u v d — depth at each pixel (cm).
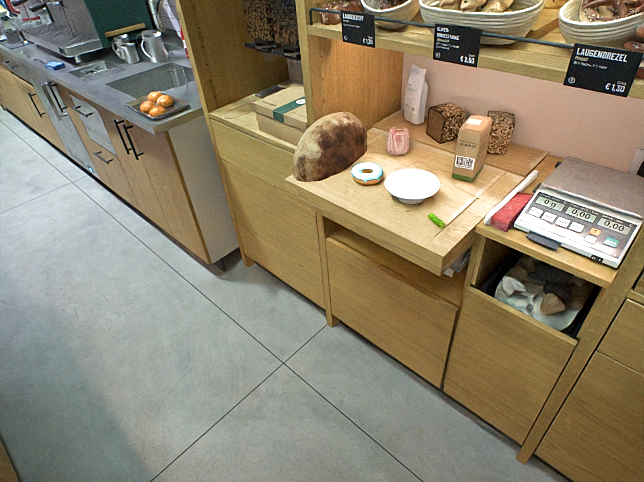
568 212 100.8
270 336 195.7
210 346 193.6
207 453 156.5
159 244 253.1
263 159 162.6
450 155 134.9
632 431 106.1
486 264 126.9
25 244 261.8
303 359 185.0
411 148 140.0
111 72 225.5
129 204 288.7
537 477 143.1
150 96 184.7
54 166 338.4
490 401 141.0
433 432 157.0
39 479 153.2
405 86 155.6
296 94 154.5
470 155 116.9
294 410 167.2
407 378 174.7
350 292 168.5
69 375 186.5
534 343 114.0
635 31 70.2
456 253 105.6
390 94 153.5
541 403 124.2
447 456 150.2
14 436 166.4
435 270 103.7
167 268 236.2
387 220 111.3
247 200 190.3
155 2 247.7
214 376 181.4
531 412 129.4
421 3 89.4
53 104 257.7
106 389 179.9
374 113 151.2
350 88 136.0
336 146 126.9
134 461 156.0
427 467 147.9
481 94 136.8
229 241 224.1
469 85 138.1
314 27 111.0
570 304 124.3
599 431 113.9
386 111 156.1
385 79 147.6
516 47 87.3
